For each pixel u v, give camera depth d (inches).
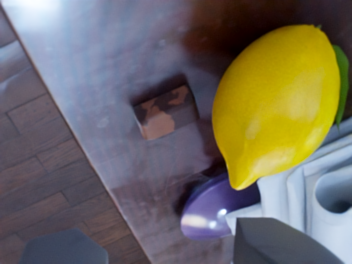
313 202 13.38
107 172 14.90
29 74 46.08
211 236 17.80
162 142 14.86
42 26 11.04
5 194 55.11
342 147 13.70
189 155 15.65
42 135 51.46
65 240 7.33
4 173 53.02
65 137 52.73
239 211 14.80
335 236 13.96
